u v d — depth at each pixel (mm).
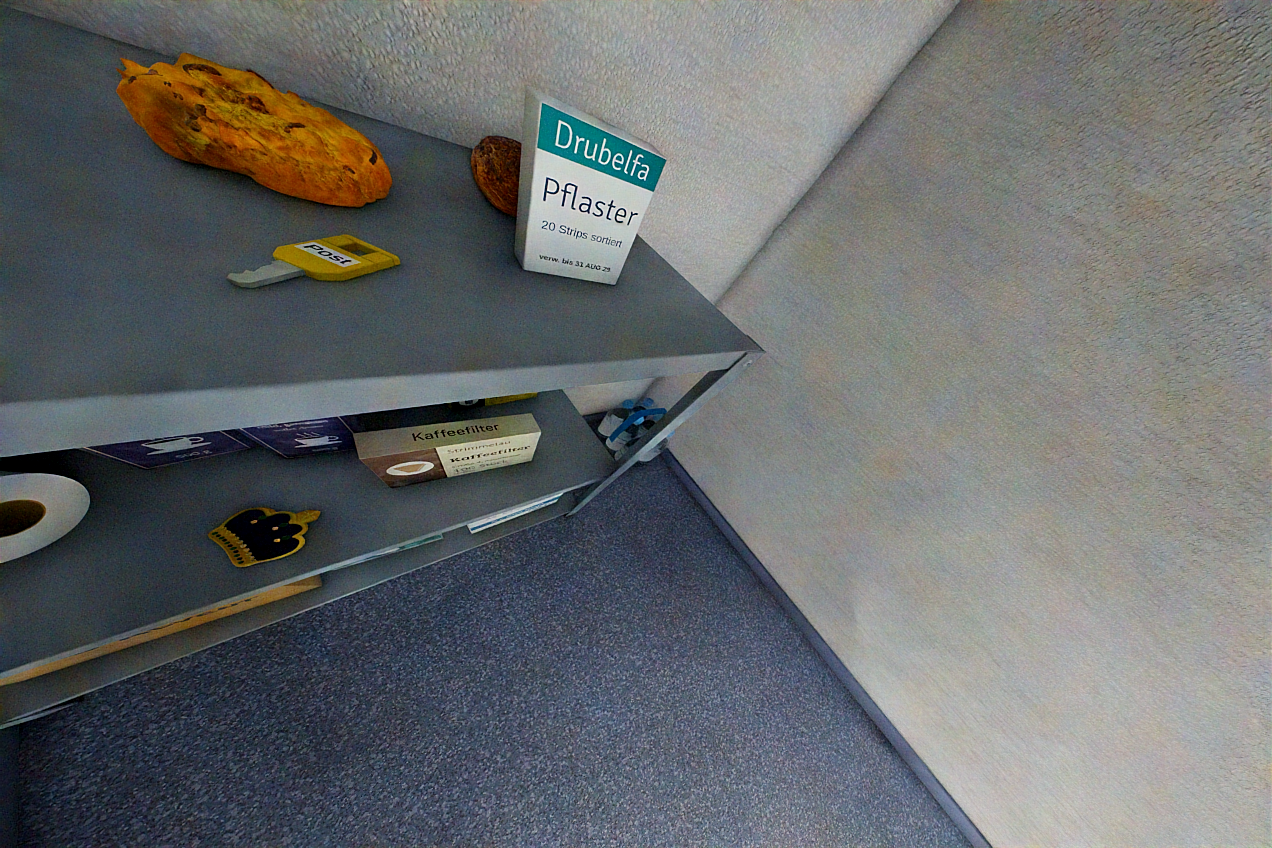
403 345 143
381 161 188
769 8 328
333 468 425
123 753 474
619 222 208
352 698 590
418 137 284
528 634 752
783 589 1041
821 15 352
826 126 482
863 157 515
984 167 430
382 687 613
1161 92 330
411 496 441
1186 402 384
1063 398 454
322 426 373
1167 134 335
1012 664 627
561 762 645
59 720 471
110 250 118
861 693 941
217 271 129
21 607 272
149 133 147
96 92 164
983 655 661
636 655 812
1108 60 343
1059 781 643
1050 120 382
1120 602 487
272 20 223
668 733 741
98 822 438
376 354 135
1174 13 312
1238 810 476
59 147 136
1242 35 294
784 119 444
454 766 589
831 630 951
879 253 545
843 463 731
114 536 316
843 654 951
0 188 116
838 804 787
